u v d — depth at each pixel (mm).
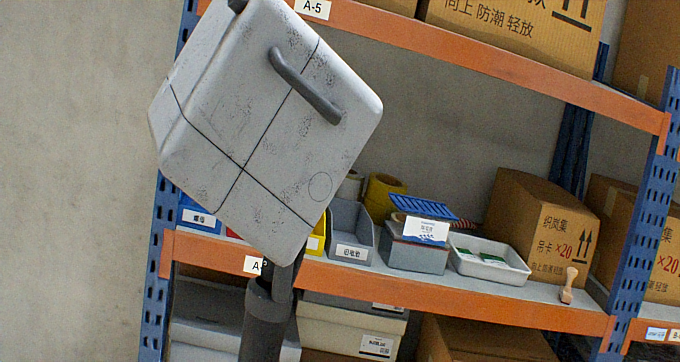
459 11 1368
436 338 1707
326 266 1370
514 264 1641
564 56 1423
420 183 1925
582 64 1434
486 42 1391
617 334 1560
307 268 1361
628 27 1819
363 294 1398
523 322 1490
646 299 1717
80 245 1788
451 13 1367
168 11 1686
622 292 1530
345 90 646
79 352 1863
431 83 1860
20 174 1706
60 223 1762
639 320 1567
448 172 1932
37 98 1668
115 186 1769
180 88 655
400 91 1850
